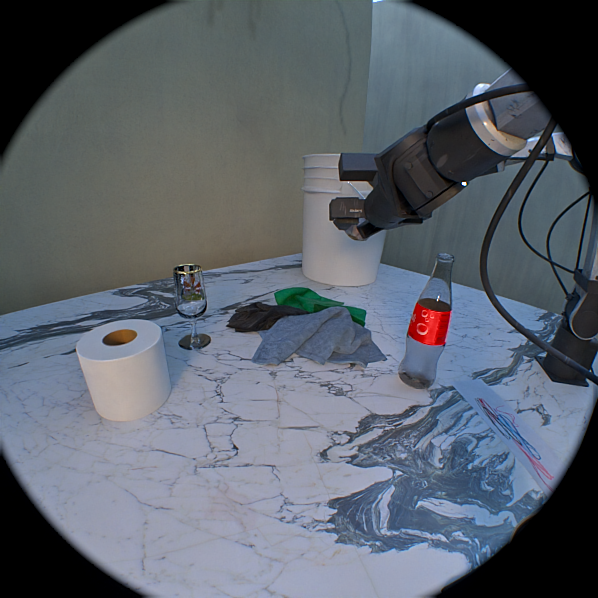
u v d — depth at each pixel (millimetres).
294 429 355
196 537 229
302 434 349
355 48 1207
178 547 219
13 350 461
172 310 658
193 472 291
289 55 998
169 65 744
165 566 202
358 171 374
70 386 395
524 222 1964
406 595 185
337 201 395
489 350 551
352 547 228
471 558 207
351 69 1237
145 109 750
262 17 866
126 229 831
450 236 2414
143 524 234
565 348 443
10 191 588
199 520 244
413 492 278
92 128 676
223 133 940
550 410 384
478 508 255
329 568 211
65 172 669
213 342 537
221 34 804
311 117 1176
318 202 801
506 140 172
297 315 646
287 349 491
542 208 1846
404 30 2144
